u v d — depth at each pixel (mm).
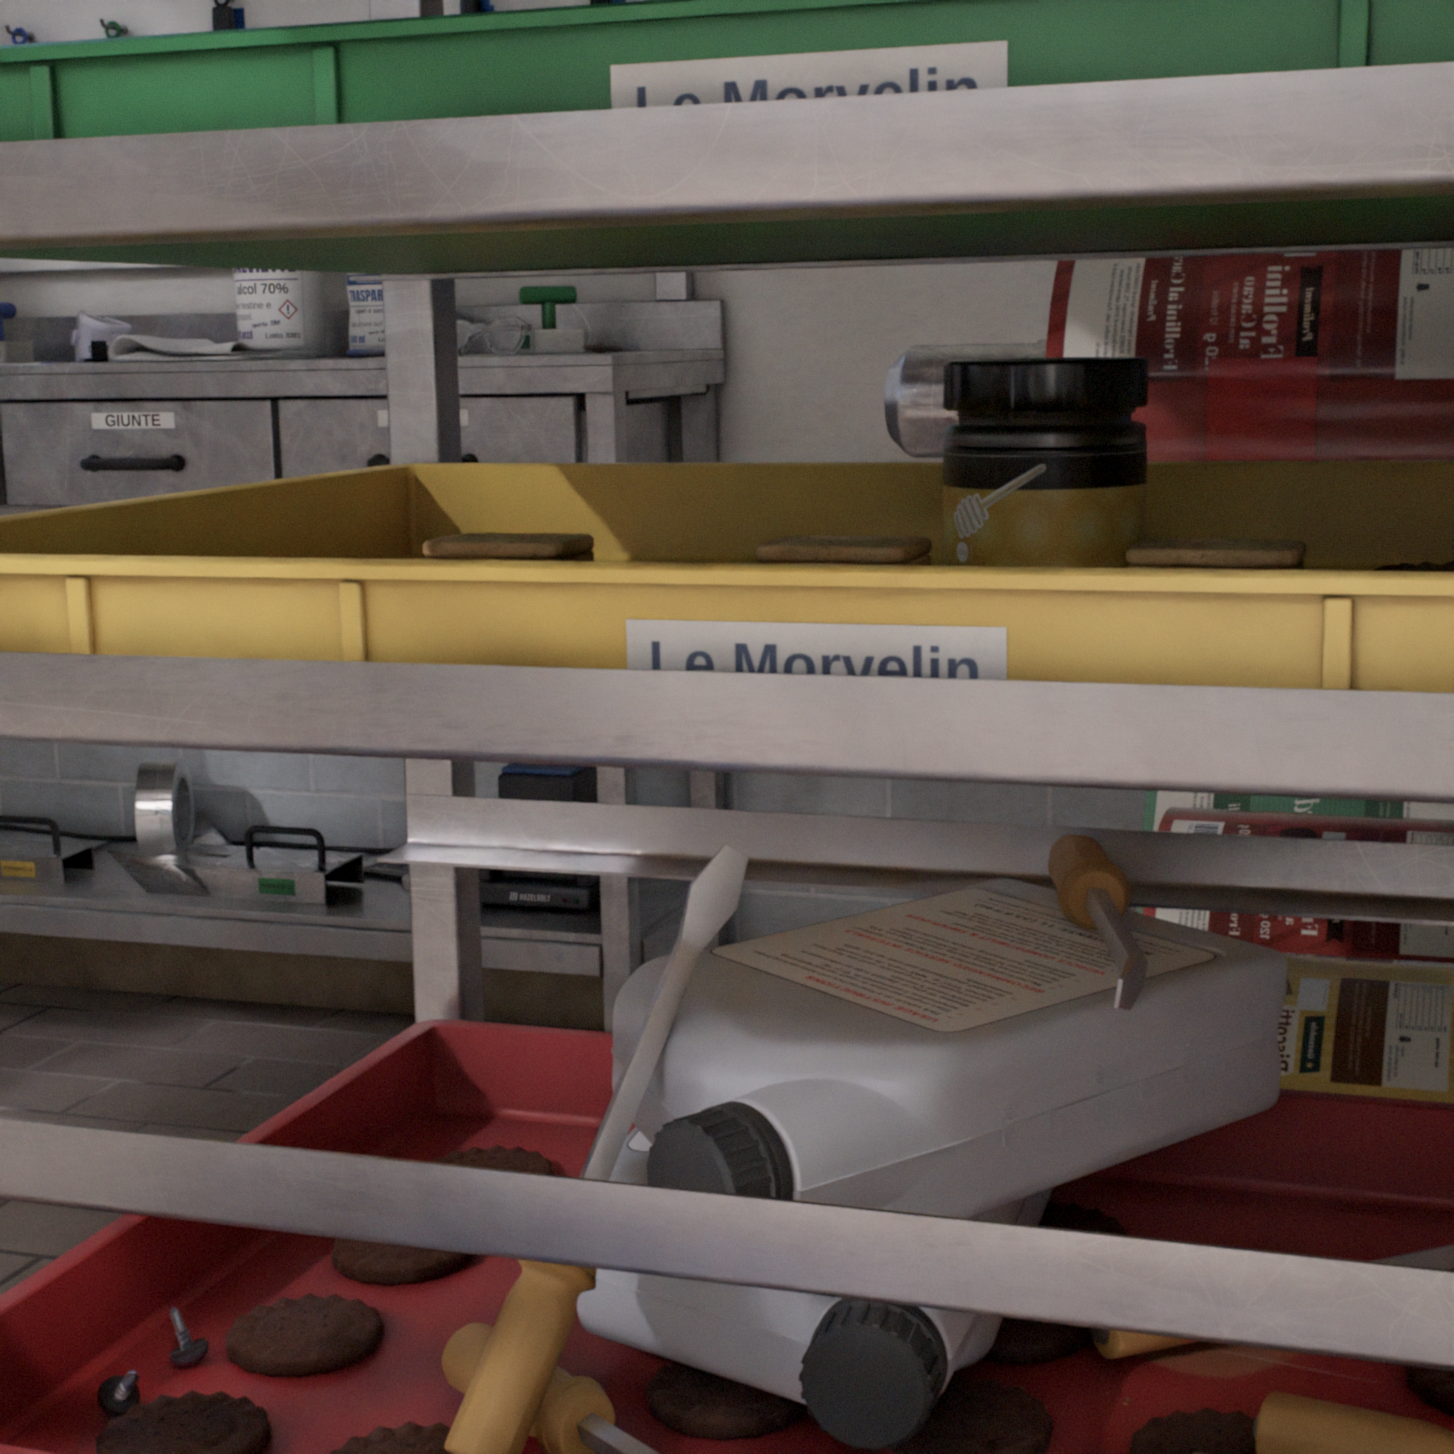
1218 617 487
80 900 2792
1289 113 456
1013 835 932
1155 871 915
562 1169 947
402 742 543
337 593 553
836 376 2739
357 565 546
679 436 2815
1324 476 856
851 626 513
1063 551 778
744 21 498
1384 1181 893
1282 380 1063
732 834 971
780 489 925
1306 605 480
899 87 489
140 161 540
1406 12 455
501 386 2457
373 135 520
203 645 568
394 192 520
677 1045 714
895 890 919
